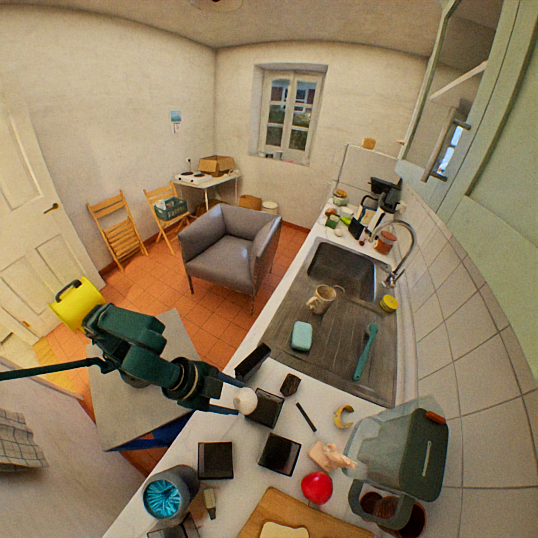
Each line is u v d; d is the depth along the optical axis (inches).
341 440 15.10
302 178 97.10
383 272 36.47
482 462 5.63
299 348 22.75
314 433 15.78
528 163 3.08
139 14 30.90
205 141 100.00
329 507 10.31
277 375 20.57
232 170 107.47
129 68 44.75
